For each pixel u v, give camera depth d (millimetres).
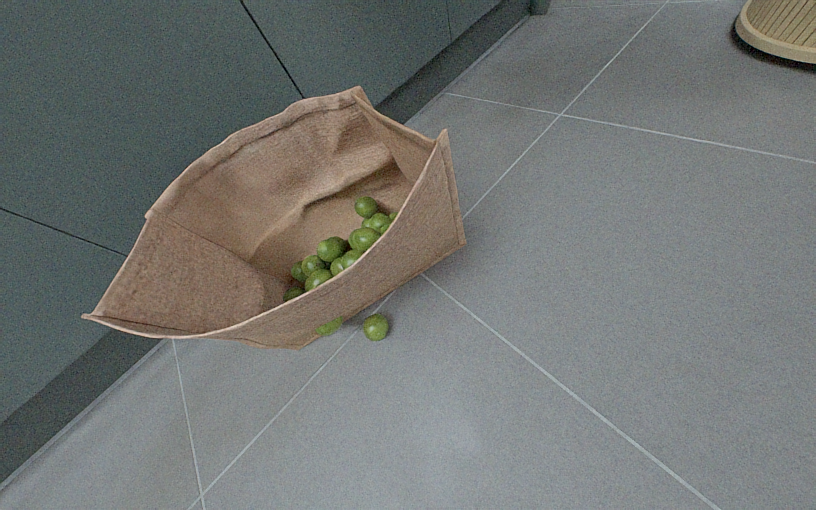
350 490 384
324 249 509
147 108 403
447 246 502
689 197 451
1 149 335
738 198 426
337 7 504
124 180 427
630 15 785
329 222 592
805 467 271
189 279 346
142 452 528
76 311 473
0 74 309
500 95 780
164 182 463
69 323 475
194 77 421
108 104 375
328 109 379
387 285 404
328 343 524
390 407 426
